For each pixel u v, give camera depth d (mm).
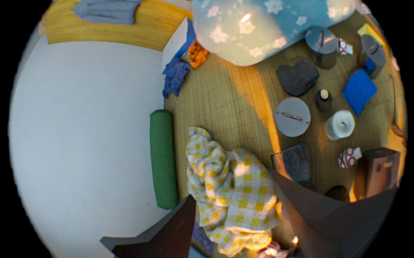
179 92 773
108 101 781
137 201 776
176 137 787
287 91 256
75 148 532
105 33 648
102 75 749
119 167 760
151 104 1042
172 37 953
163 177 692
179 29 836
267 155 325
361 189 67
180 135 743
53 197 243
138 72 995
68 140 494
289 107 211
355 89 109
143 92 1007
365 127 101
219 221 347
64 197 340
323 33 116
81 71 594
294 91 239
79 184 489
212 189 344
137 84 977
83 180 525
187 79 703
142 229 711
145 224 746
